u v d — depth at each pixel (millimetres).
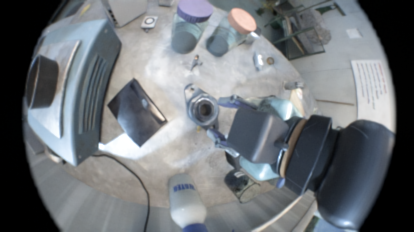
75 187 85
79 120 82
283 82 362
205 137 261
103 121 166
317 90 1009
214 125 259
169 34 202
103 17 107
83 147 93
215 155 277
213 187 287
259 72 310
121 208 154
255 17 1390
